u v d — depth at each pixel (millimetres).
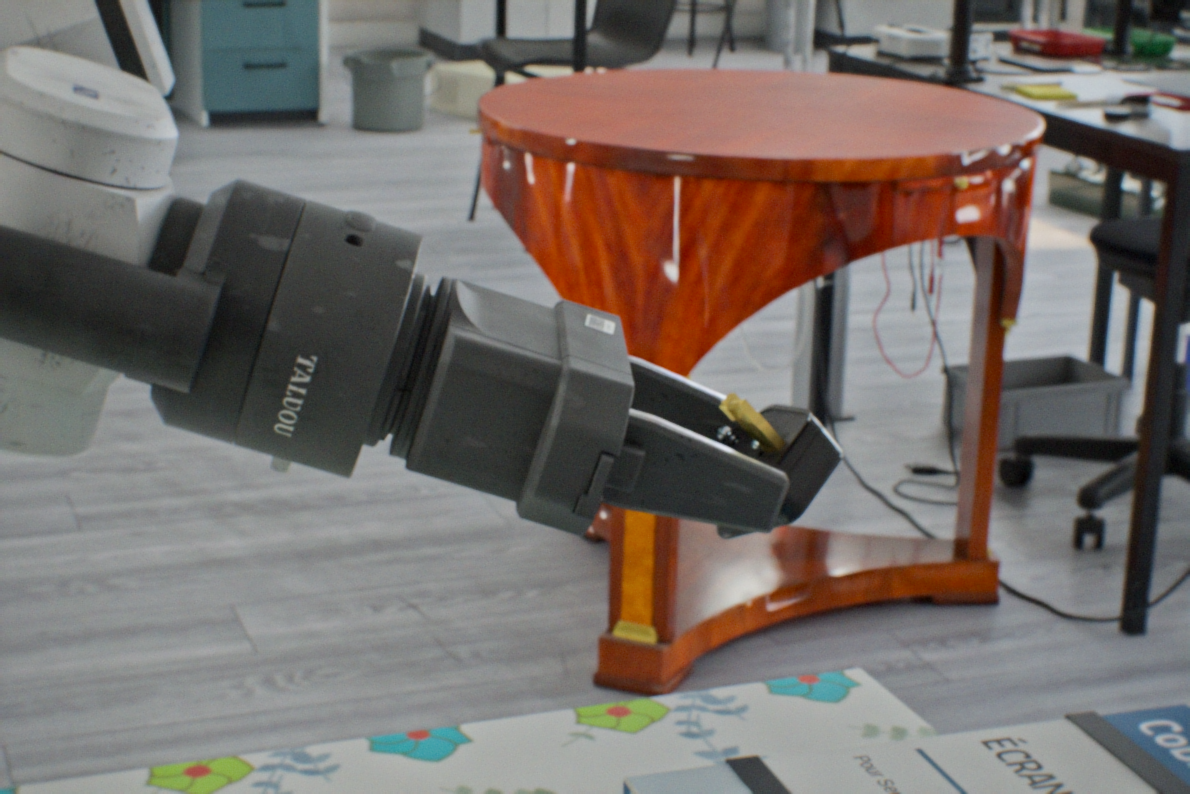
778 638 3109
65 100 671
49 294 644
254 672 2945
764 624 3097
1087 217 6171
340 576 3301
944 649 3085
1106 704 2914
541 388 687
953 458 3762
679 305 2741
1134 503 3108
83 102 677
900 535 3544
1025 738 621
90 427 716
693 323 2742
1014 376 4198
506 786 896
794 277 2710
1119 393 4063
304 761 914
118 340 649
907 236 2732
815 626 3157
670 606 2885
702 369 4494
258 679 2923
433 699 2876
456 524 3540
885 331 4841
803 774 595
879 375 4485
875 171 2681
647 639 2892
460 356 683
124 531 3466
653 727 955
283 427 691
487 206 6092
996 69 3684
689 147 2710
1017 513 3665
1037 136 2896
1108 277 4249
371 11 9472
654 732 950
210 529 3486
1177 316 3013
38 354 685
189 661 2974
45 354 685
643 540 2862
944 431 4114
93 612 3135
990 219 2819
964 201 2769
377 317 682
